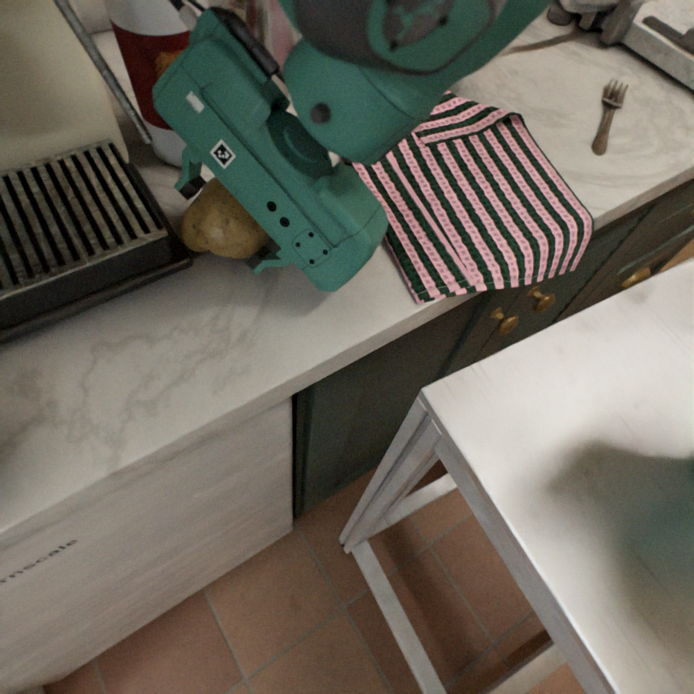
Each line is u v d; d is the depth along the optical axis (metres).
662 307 0.480
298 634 1.072
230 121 0.342
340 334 0.415
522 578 0.380
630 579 0.350
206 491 0.539
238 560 1.037
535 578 0.357
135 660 1.023
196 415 0.368
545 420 0.408
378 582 1.013
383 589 1.007
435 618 1.111
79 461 0.344
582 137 0.582
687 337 0.464
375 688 1.035
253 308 0.420
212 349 0.397
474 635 1.100
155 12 0.365
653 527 0.371
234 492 0.606
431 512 1.229
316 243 0.375
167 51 0.392
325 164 0.363
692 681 0.322
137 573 0.650
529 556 0.353
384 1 0.183
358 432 0.800
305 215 0.365
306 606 1.101
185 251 0.415
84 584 0.555
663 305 0.482
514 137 0.566
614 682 0.318
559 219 0.502
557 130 0.584
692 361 0.451
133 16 0.368
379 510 0.700
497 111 0.563
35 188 0.393
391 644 1.078
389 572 1.151
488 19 0.218
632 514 0.374
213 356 0.394
